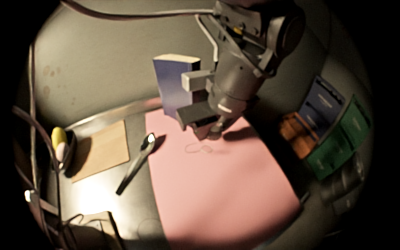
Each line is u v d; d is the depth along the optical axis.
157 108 0.385
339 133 0.428
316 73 0.608
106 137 0.292
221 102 0.135
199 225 0.156
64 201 0.123
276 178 0.205
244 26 0.057
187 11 0.068
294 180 0.766
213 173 0.228
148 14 0.062
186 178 0.222
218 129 0.236
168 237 0.137
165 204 0.183
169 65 0.214
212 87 0.140
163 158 0.254
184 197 0.195
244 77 0.094
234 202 0.183
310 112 0.761
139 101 0.351
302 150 0.698
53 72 0.132
